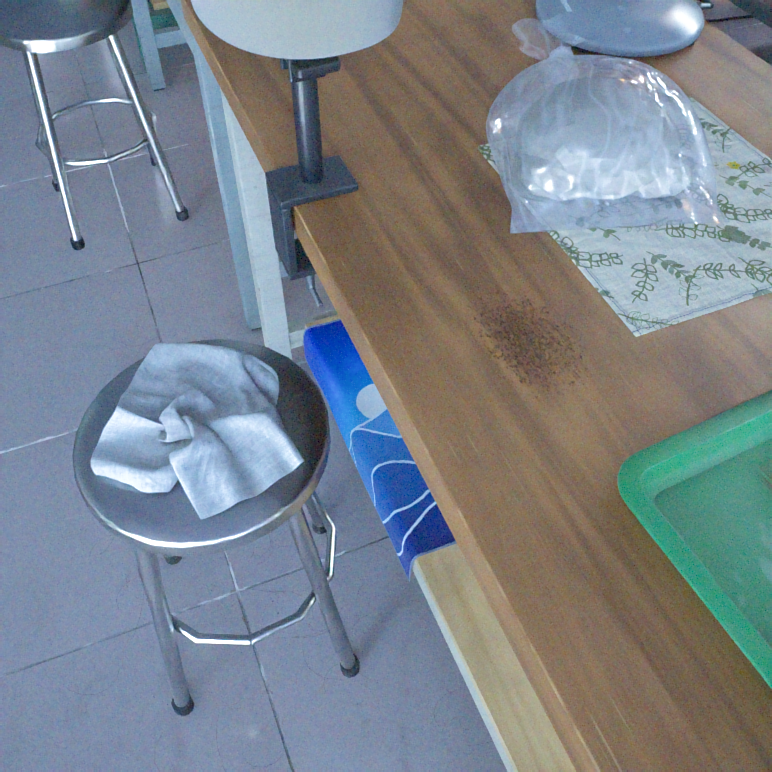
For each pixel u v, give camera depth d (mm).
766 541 456
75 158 1990
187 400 831
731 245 634
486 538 462
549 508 476
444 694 1124
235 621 1195
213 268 1717
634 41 823
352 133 740
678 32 835
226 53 842
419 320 579
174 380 873
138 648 1167
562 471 493
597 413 523
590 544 460
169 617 934
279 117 758
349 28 500
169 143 2033
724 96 788
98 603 1213
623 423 518
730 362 553
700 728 392
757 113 767
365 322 578
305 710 1109
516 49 848
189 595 1222
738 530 461
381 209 665
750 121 758
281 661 1155
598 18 840
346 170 688
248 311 1545
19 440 1414
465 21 891
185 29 1202
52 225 1814
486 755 1071
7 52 2358
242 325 1604
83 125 2090
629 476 467
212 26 527
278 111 765
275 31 494
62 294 1663
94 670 1145
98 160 1631
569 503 478
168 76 2257
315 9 482
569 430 514
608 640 422
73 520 1308
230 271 1710
